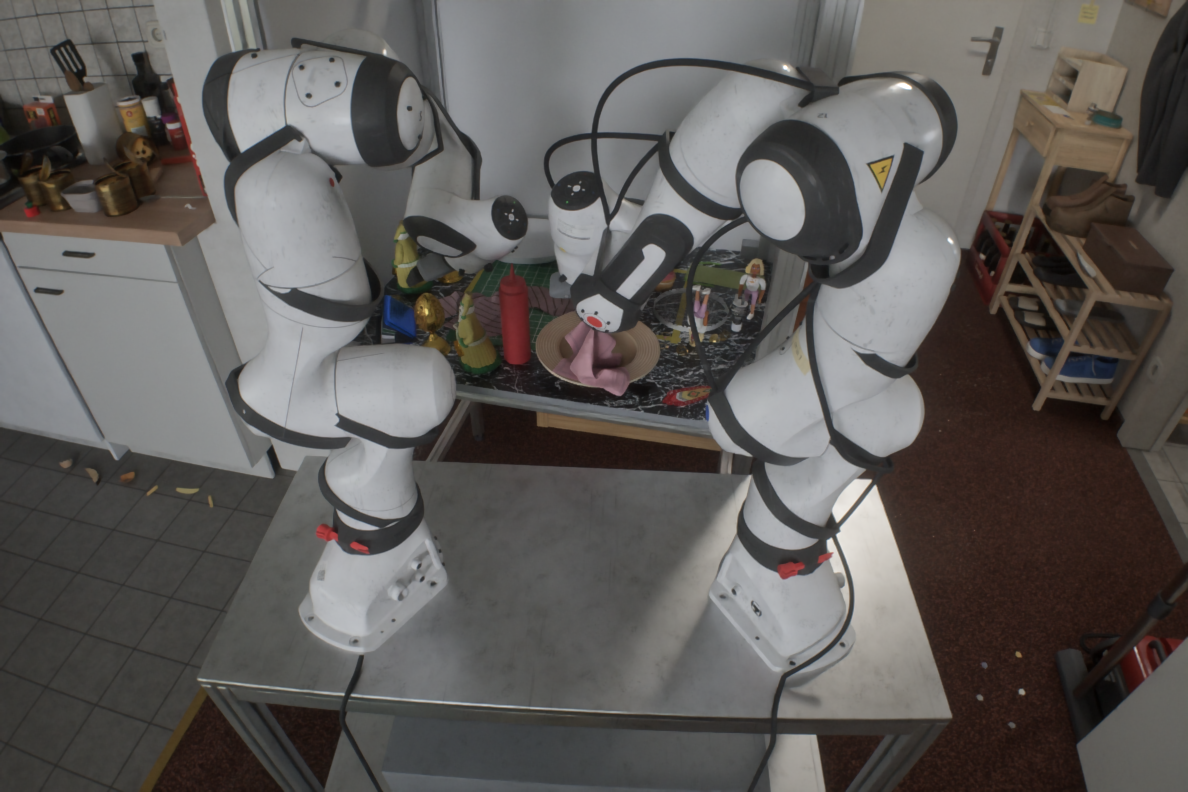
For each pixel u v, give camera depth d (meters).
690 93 1.506
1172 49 2.066
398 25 1.411
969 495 2.146
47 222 1.558
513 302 1.243
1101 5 2.570
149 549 1.904
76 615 1.719
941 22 2.737
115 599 1.767
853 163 0.516
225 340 1.827
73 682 1.571
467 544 1.066
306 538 1.066
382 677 0.892
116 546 1.905
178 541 1.932
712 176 0.664
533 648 0.932
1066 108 2.620
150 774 1.417
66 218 1.572
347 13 1.221
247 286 1.726
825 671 0.912
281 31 1.052
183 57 1.362
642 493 1.156
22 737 1.446
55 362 1.888
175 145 1.907
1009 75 2.818
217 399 1.857
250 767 1.452
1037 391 2.570
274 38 1.039
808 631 0.899
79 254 1.619
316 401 0.765
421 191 1.011
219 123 0.623
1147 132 2.240
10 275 1.699
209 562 1.880
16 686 1.544
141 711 1.531
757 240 1.690
